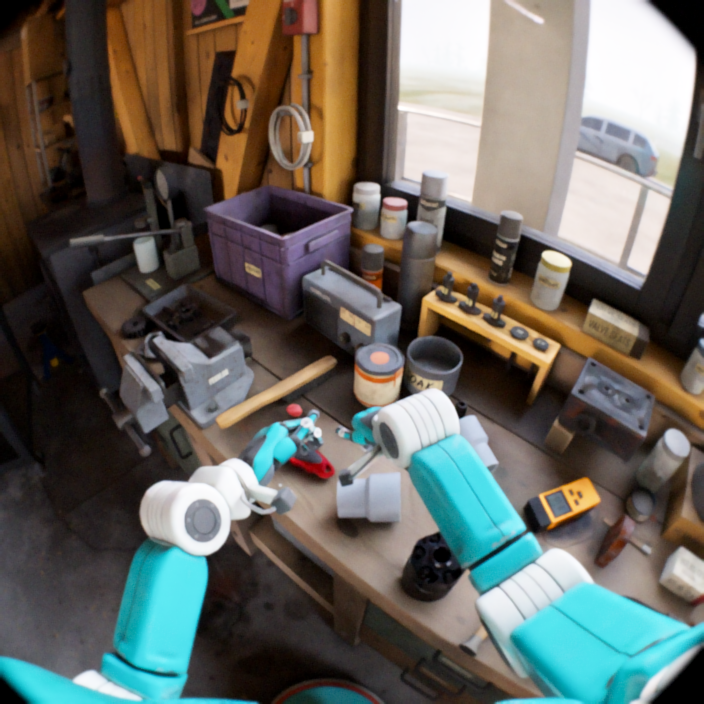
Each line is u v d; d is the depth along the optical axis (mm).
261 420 777
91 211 1426
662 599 442
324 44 816
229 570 1333
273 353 921
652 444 693
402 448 347
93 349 1525
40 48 1660
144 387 657
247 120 1175
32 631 978
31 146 2286
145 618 233
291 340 955
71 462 1627
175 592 258
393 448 362
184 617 255
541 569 240
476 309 838
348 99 967
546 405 802
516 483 664
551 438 704
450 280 841
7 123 2008
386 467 700
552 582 223
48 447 1675
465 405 767
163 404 728
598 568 519
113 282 1170
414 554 502
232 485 327
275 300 1000
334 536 601
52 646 959
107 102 1231
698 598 398
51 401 1907
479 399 819
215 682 995
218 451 722
